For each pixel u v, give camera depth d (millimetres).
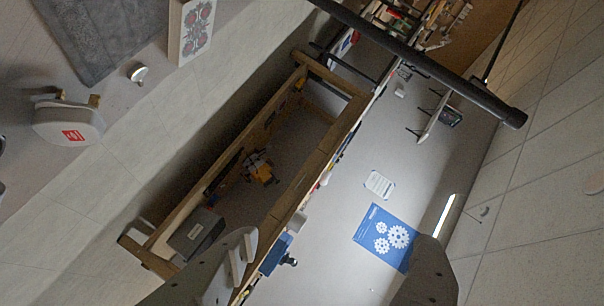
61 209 1580
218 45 1963
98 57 309
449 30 8241
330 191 3439
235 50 2179
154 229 2712
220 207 3199
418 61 515
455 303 79
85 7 270
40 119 274
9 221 1346
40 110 280
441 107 3793
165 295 83
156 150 2030
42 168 332
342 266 3154
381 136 3805
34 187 337
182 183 2674
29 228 1467
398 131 3869
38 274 1711
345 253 3207
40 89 281
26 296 1729
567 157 2419
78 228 1787
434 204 3564
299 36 3102
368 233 3322
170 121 1980
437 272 87
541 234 2176
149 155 1992
